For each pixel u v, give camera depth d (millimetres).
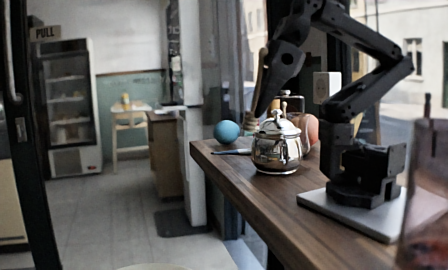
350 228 409
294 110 889
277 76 410
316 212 462
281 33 418
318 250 365
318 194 494
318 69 1031
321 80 852
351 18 399
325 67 1015
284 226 427
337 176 472
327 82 827
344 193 447
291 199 512
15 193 2186
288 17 414
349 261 338
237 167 686
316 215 452
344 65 973
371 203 425
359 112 427
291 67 405
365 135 2940
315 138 796
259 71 429
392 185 447
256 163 631
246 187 572
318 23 412
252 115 450
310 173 629
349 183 484
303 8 392
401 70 421
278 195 530
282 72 407
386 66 444
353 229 406
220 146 872
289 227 424
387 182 436
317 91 881
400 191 465
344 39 442
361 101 423
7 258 2281
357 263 333
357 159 457
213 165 713
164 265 915
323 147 480
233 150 785
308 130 783
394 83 425
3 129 2051
